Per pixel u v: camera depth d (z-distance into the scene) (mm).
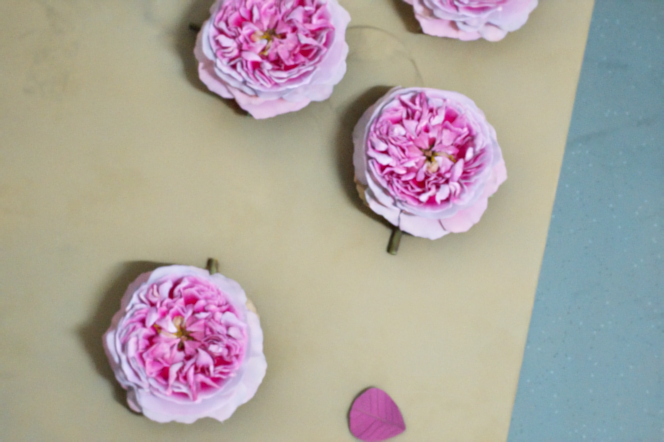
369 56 1066
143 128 1049
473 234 1030
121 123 1050
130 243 1026
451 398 997
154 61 1064
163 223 1030
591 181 1825
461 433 991
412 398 997
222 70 1026
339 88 1059
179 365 959
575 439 1736
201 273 983
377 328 1010
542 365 1760
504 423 993
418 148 1015
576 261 1796
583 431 1739
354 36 1070
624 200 1818
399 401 997
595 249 1800
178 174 1040
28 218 1030
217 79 1037
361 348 1006
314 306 1014
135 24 1072
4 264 1021
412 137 1005
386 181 1001
